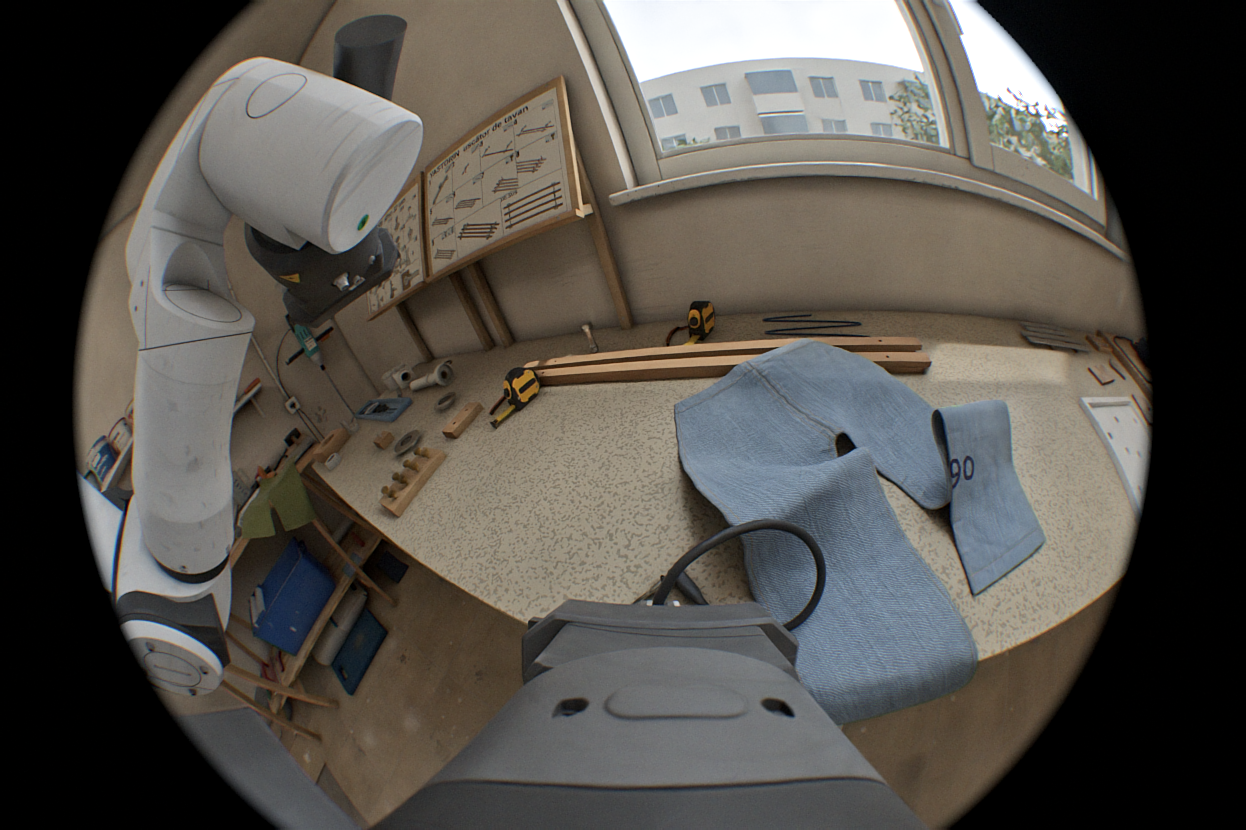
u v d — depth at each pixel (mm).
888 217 348
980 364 252
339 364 1310
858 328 434
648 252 593
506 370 720
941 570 132
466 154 497
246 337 65
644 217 546
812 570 192
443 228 582
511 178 474
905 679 87
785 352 407
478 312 860
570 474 379
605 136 453
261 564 723
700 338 548
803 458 283
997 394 202
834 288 487
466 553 316
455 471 454
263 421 877
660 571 246
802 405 333
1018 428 152
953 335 323
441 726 573
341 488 528
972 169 194
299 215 54
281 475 712
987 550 109
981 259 265
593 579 257
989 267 259
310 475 1077
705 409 396
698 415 391
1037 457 111
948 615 97
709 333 562
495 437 498
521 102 410
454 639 889
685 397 434
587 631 96
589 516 319
